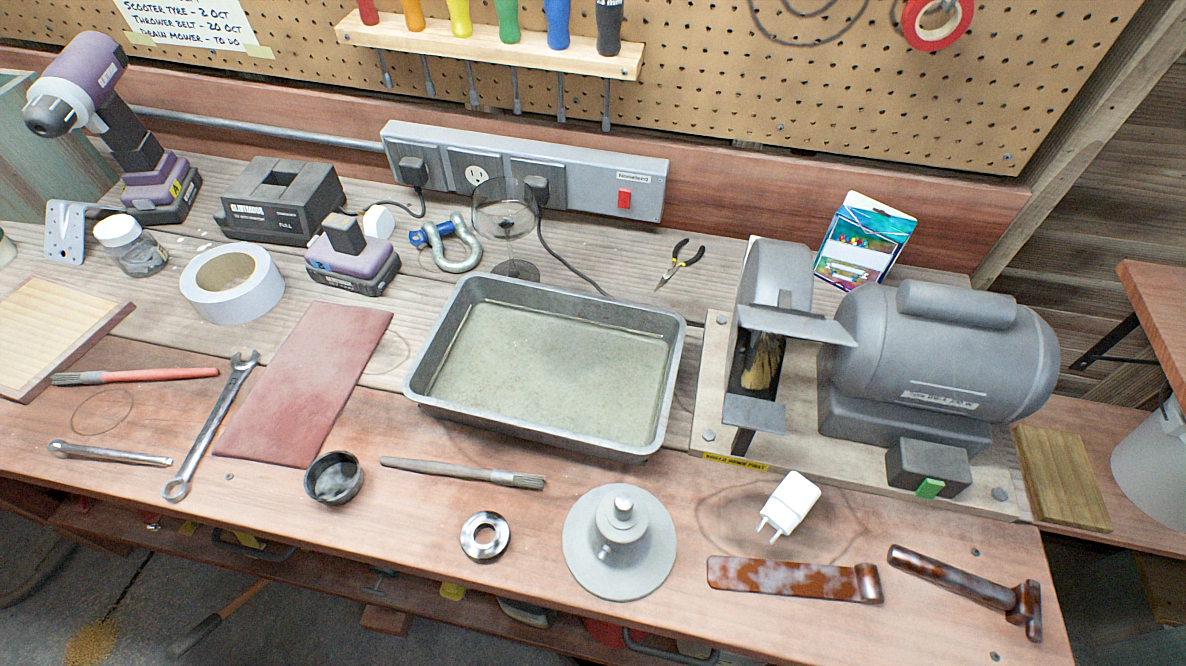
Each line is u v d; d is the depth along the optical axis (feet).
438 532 2.044
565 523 2.043
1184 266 3.031
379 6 2.469
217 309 2.523
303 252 2.907
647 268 2.870
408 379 2.210
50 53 3.119
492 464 2.207
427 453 2.232
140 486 2.137
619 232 3.032
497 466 2.202
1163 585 4.065
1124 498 3.122
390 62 2.664
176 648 3.403
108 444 2.241
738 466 2.216
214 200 3.145
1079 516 2.989
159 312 2.652
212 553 3.967
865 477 2.124
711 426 2.247
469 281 2.561
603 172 2.730
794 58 2.261
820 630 1.866
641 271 2.857
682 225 3.043
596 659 3.647
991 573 1.985
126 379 2.392
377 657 4.385
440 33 2.366
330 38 2.638
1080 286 3.256
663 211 2.998
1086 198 2.856
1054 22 1.991
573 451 2.245
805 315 1.691
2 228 2.982
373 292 2.682
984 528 2.081
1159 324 2.473
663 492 2.147
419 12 2.325
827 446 2.200
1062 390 3.937
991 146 2.362
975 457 2.181
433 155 2.838
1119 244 3.006
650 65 2.407
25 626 4.497
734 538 2.042
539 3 2.312
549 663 4.373
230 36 2.744
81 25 2.902
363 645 4.433
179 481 2.126
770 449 2.189
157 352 2.513
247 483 2.149
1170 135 2.552
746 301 2.008
